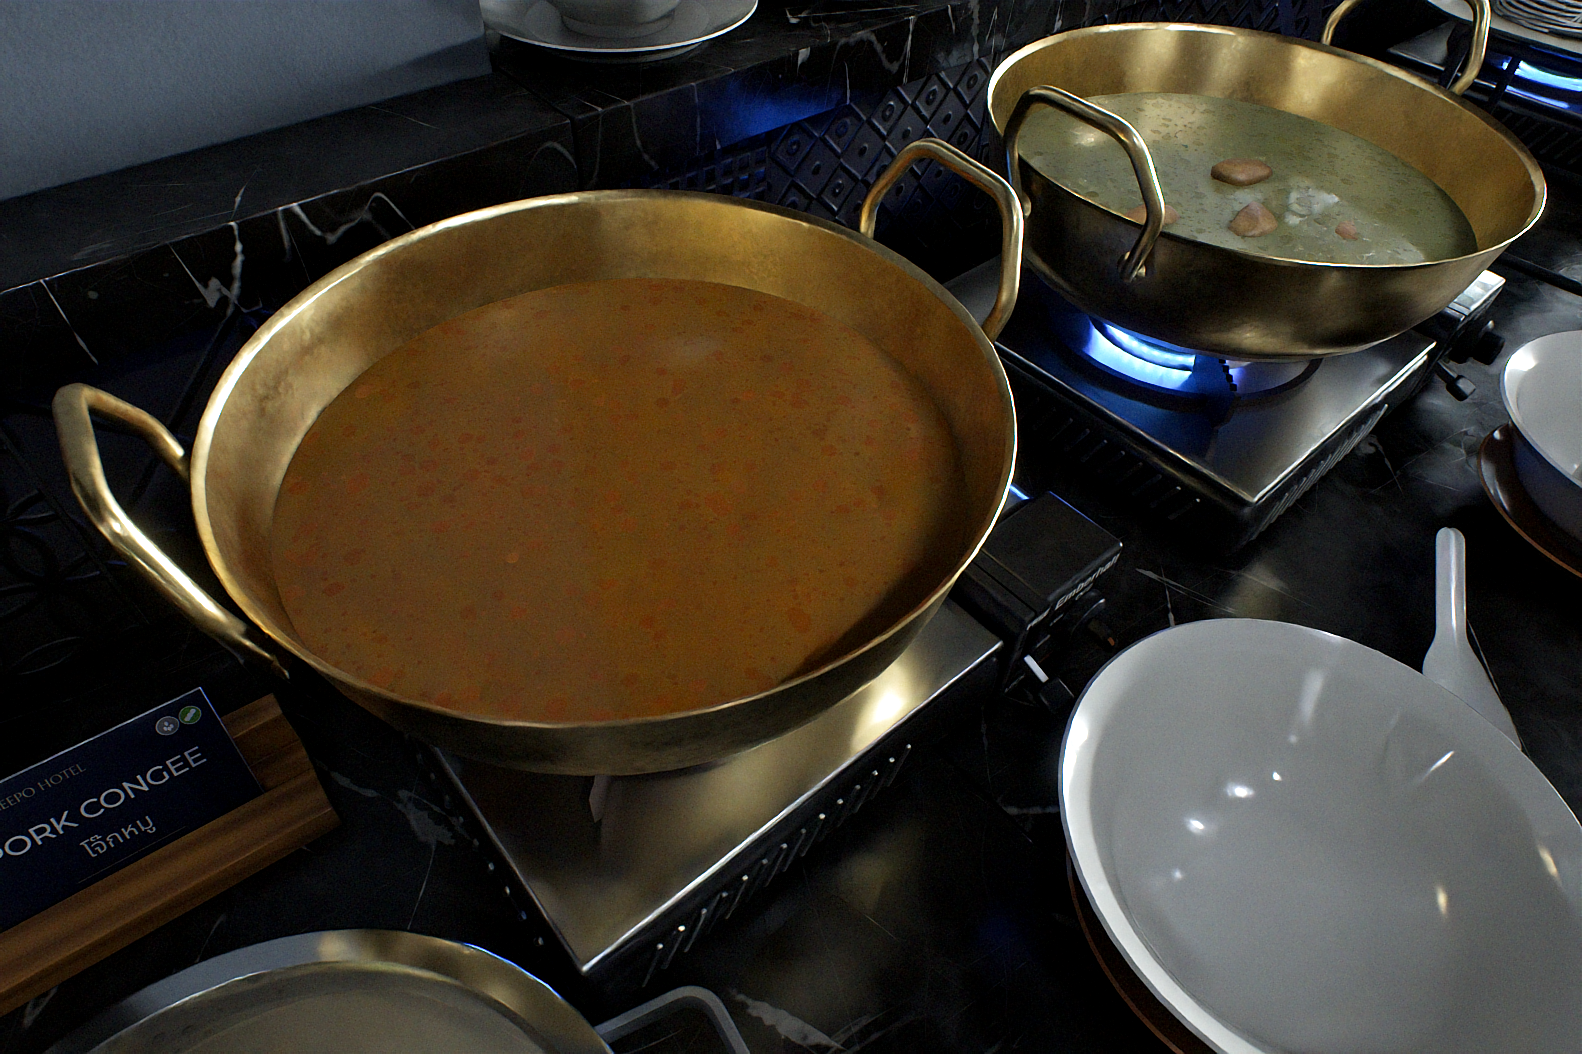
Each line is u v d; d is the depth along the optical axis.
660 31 0.576
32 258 0.400
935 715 0.460
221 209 0.431
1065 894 0.454
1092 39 0.669
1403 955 0.411
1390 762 0.445
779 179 0.659
